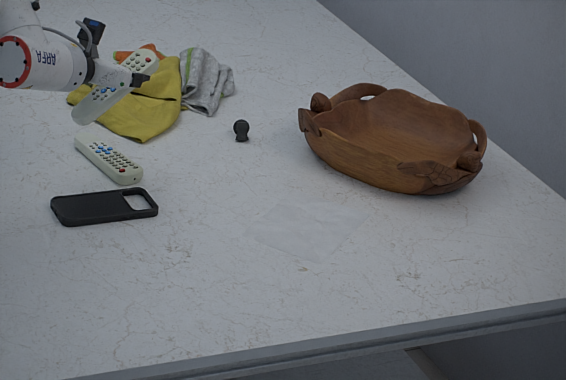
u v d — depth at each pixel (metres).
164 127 2.460
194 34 2.940
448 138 2.513
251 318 1.950
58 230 2.105
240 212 2.235
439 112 2.536
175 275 2.029
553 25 2.753
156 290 1.985
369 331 1.966
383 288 2.074
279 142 2.499
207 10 3.087
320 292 2.039
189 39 2.909
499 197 2.411
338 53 2.949
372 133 2.545
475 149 2.442
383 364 2.870
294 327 1.943
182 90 2.588
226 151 2.436
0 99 2.511
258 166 2.398
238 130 2.473
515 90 2.894
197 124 2.524
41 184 2.233
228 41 2.929
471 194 2.407
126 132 2.430
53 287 1.956
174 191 2.271
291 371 2.803
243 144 2.471
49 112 2.487
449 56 3.114
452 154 2.479
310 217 2.249
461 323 2.044
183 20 3.009
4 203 2.159
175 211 2.209
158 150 2.404
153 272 2.029
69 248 2.060
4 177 2.238
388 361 2.882
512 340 2.996
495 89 2.961
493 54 2.955
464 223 2.303
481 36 2.989
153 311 1.933
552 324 2.856
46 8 2.966
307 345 1.925
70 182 2.252
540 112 2.822
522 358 2.968
